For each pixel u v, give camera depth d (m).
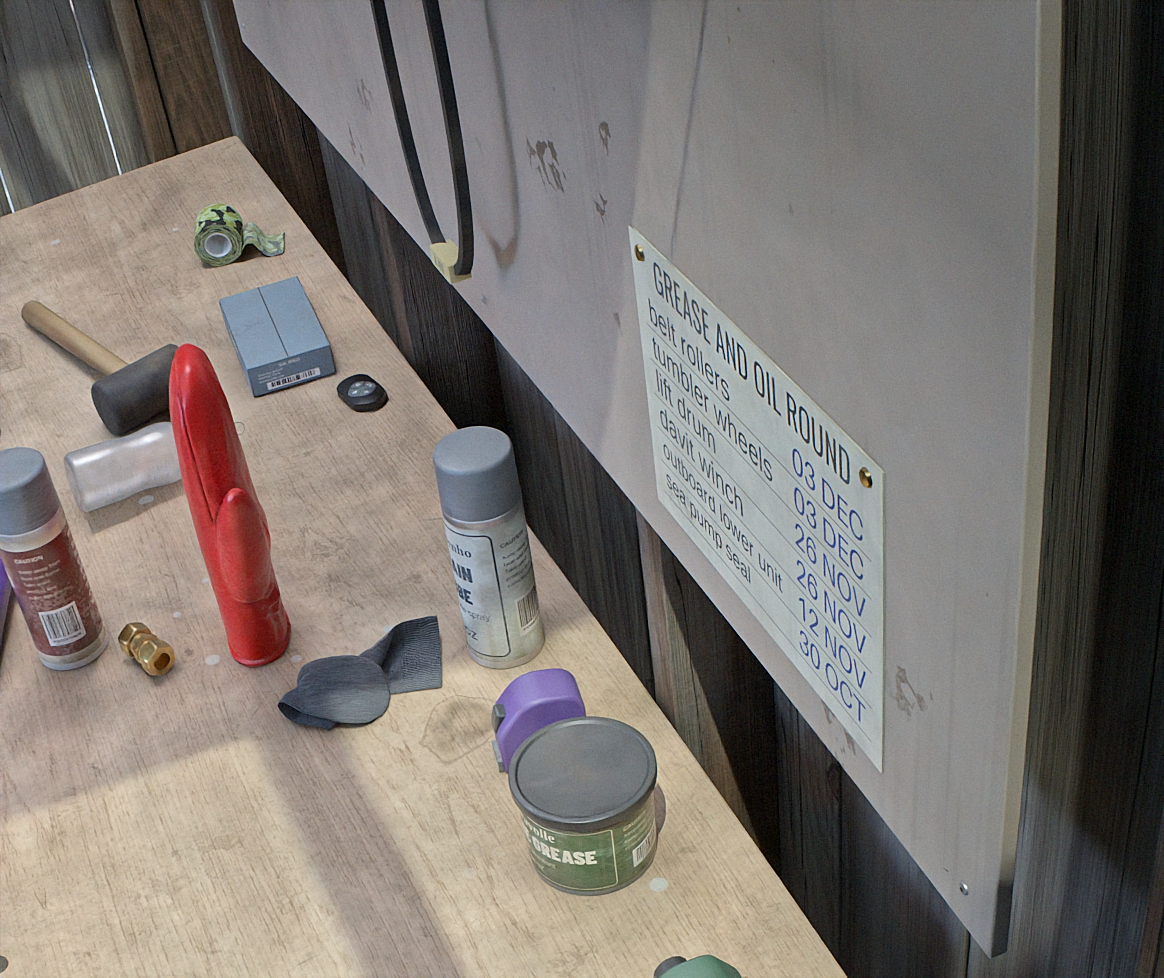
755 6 0.856
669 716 1.515
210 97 2.936
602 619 1.946
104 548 1.825
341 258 2.515
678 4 0.938
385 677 1.596
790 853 1.624
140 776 1.589
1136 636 0.937
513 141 1.293
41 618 1.666
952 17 0.695
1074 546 0.967
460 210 1.329
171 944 1.451
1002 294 0.745
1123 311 0.838
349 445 1.859
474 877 1.434
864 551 0.979
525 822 1.383
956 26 0.695
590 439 1.389
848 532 0.990
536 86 1.201
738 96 0.915
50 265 2.262
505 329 1.498
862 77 0.785
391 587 1.692
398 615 1.664
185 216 2.277
